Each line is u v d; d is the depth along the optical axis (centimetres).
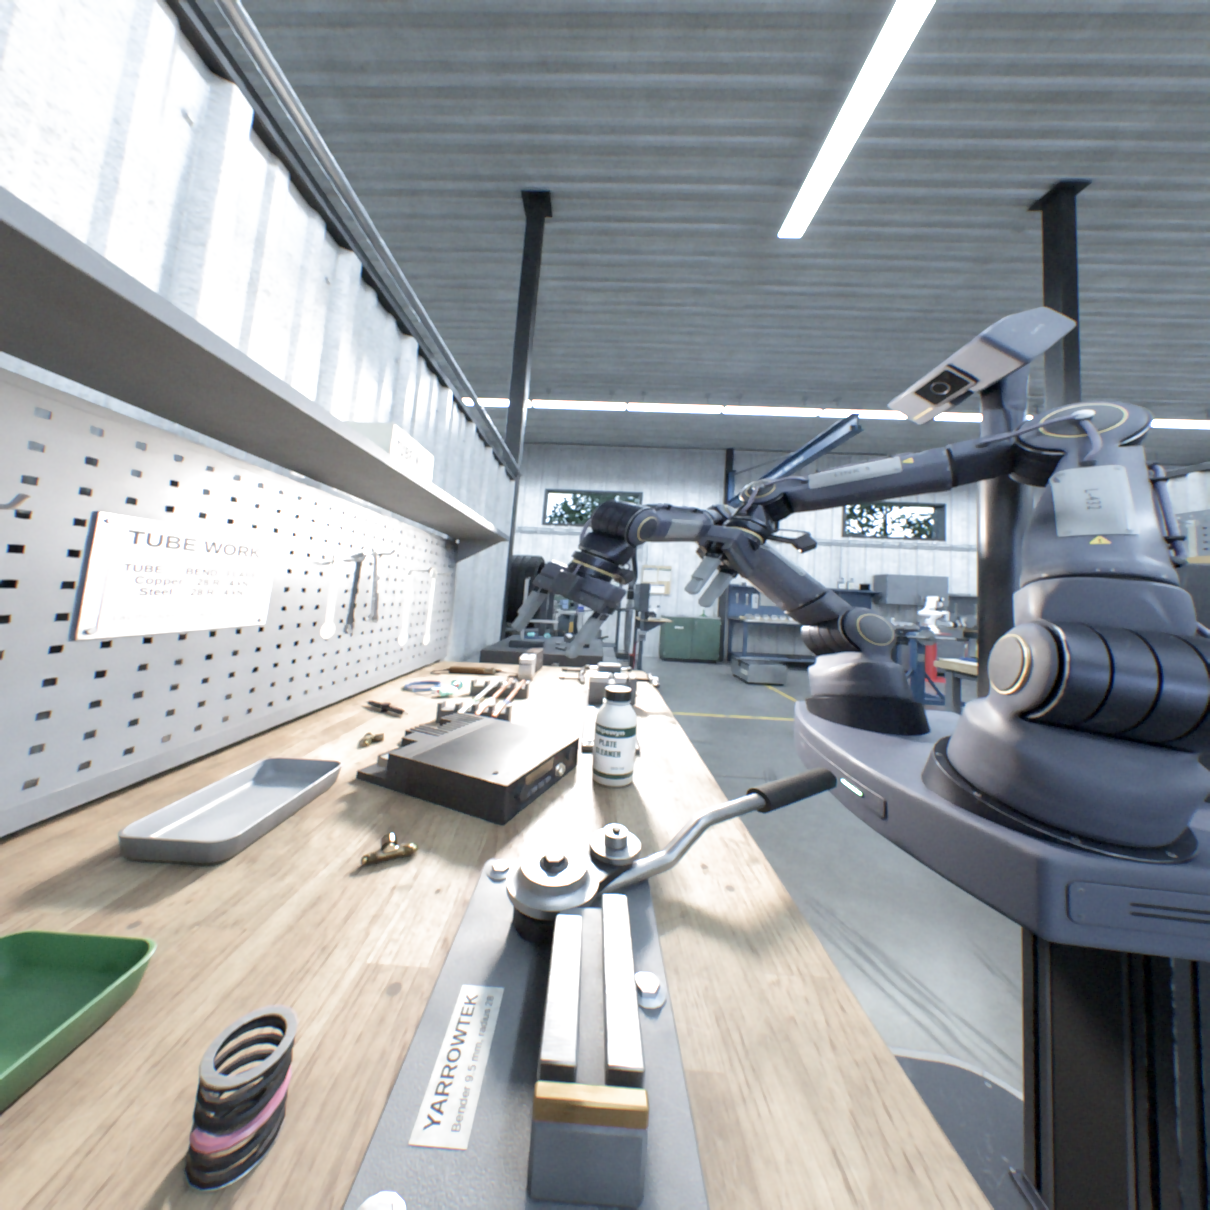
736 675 507.3
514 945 26.9
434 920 29.7
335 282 78.6
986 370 50.6
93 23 41.1
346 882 33.1
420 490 72.8
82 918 28.5
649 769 57.7
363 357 88.4
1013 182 241.3
